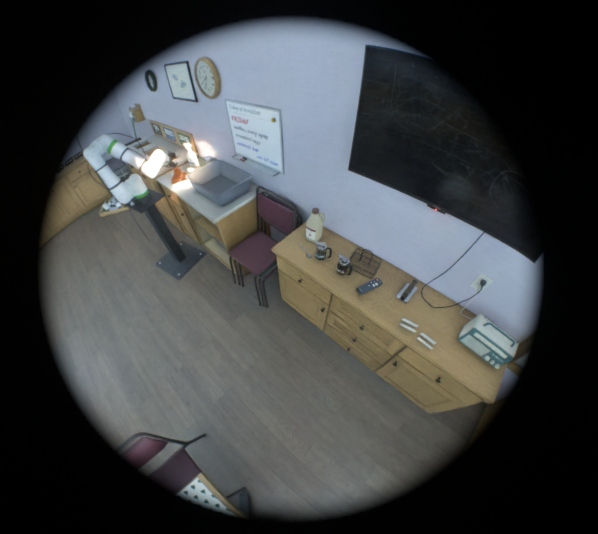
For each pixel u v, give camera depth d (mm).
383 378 1645
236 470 1406
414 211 1132
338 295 1337
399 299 1299
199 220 2327
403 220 1212
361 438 1516
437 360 1070
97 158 1398
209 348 1976
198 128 2067
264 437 1544
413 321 1210
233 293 2329
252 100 1395
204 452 1475
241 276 2231
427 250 1216
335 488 1319
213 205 1815
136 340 2022
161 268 2552
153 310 2224
